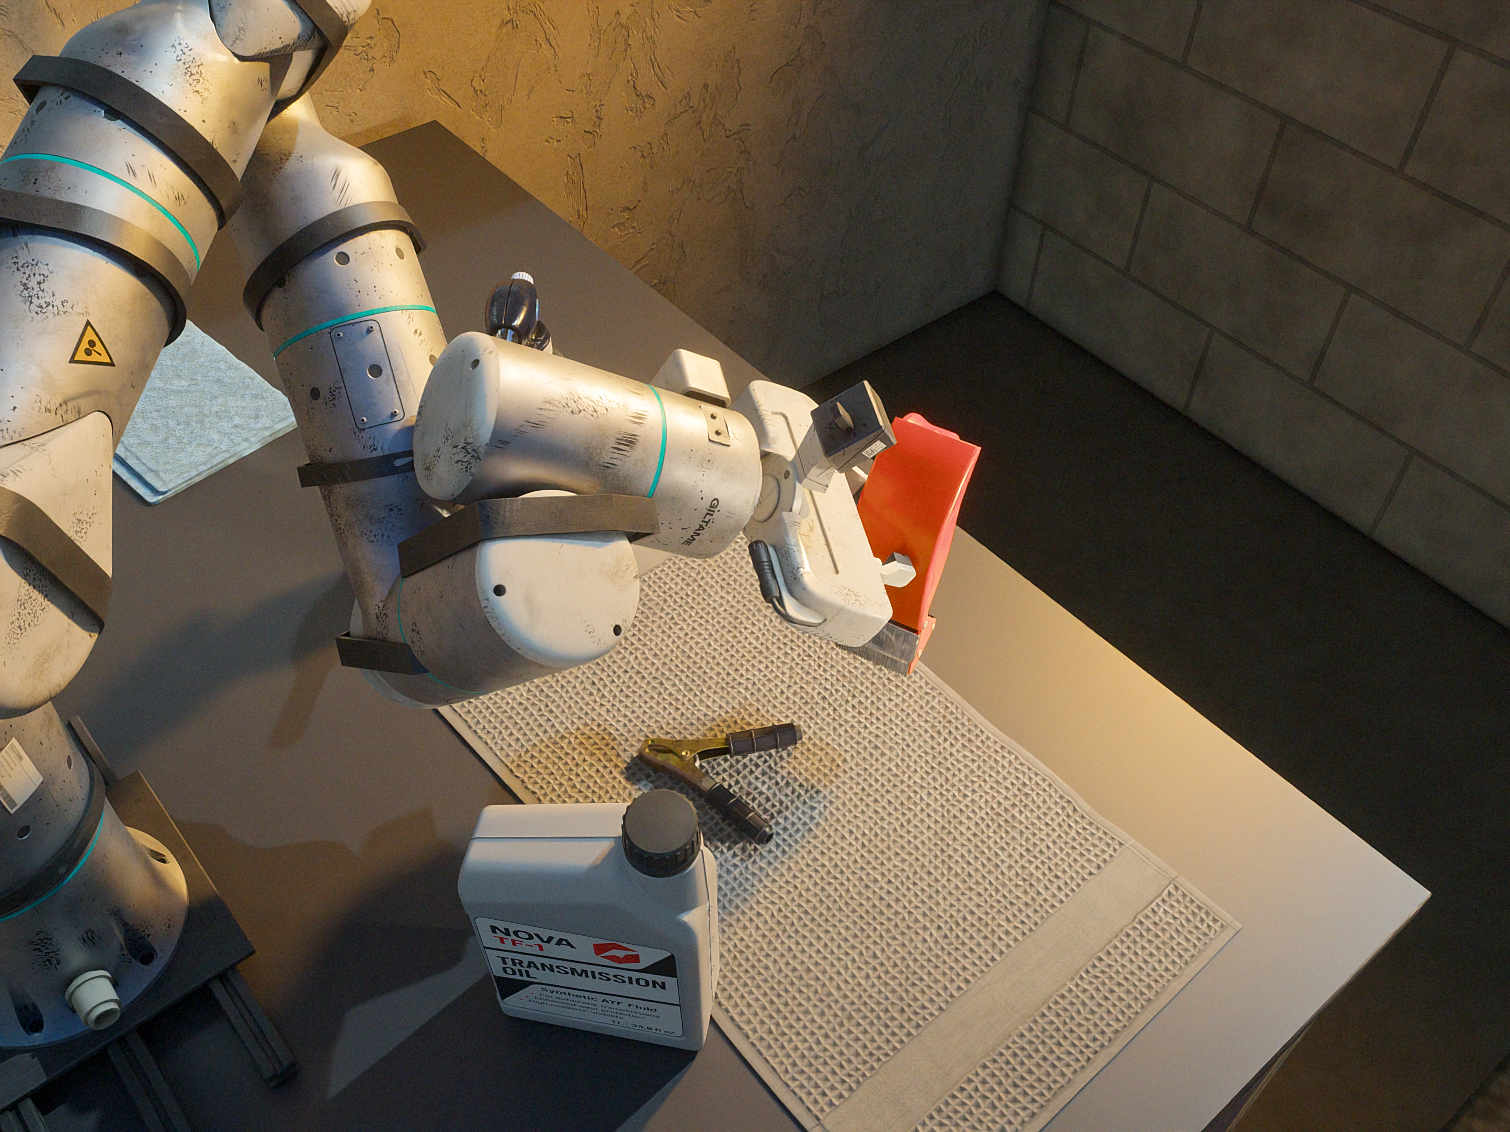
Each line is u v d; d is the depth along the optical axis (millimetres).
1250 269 2293
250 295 836
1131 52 2284
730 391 1343
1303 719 2089
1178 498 2411
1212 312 2396
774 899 966
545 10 1733
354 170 834
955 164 2473
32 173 671
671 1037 875
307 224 816
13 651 609
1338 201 2110
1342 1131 1667
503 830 756
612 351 1380
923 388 2595
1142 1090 884
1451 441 2145
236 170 752
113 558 1170
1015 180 2623
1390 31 1929
